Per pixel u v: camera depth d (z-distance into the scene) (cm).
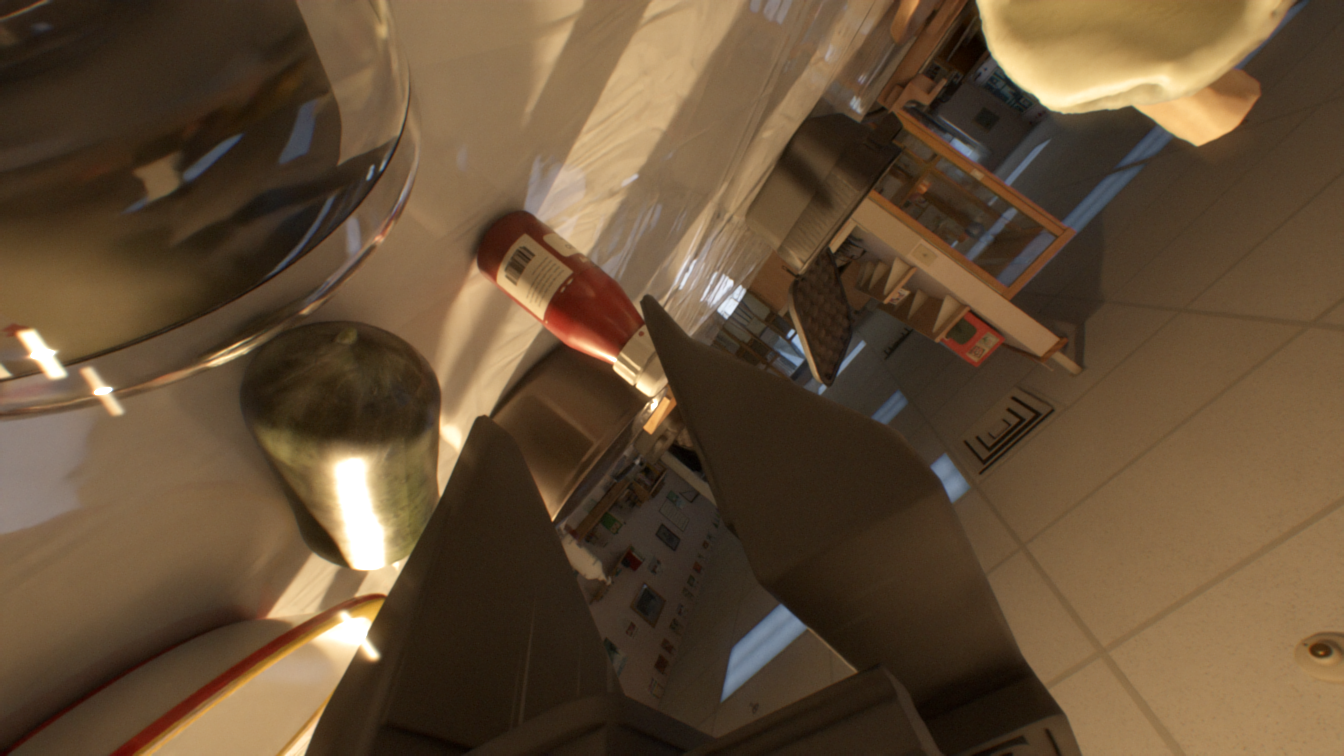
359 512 17.0
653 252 41.7
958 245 694.5
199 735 26.5
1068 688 150.6
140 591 17.2
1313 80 252.7
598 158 23.7
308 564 26.6
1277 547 129.4
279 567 24.2
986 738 6.8
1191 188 281.6
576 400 34.2
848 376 727.6
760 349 846.8
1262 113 271.9
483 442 11.6
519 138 18.0
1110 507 182.0
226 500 17.8
